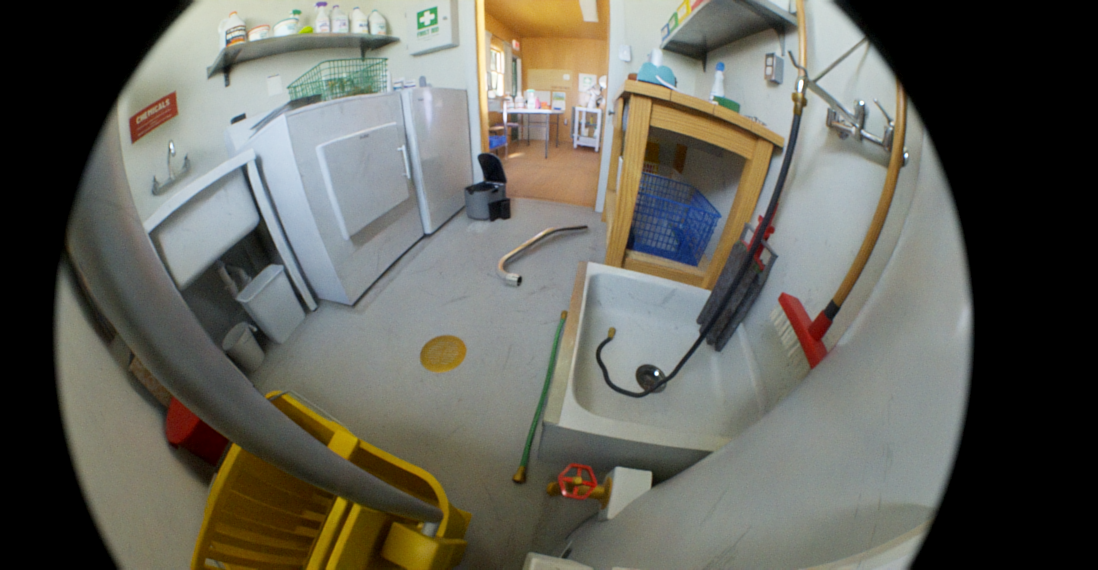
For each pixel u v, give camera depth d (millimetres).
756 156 459
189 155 382
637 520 209
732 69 491
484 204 1618
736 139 468
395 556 181
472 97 1419
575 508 584
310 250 908
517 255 1306
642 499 272
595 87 3341
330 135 688
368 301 1160
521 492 620
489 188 1605
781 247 491
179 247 374
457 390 838
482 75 1324
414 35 981
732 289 457
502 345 965
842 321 260
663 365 797
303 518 249
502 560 495
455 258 1381
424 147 1216
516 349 951
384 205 1096
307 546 378
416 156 1194
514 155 3502
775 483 66
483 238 1530
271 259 1059
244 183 578
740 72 447
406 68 1278
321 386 833
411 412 781
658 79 450
